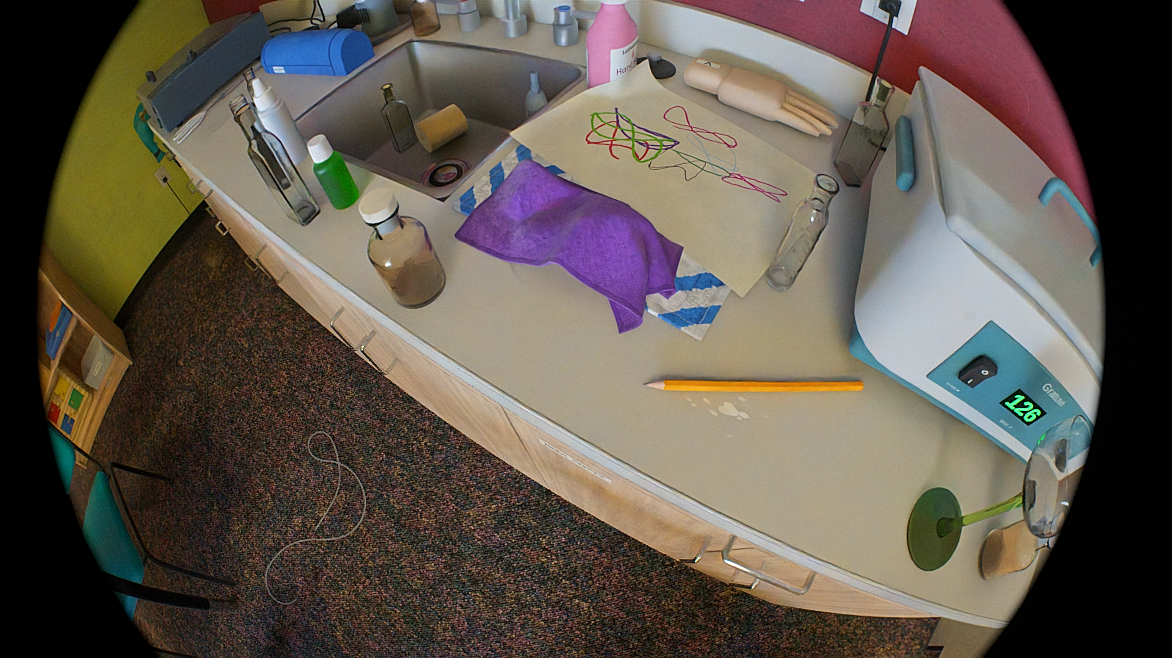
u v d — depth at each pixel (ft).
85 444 3.451
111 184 3.699
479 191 1.352
